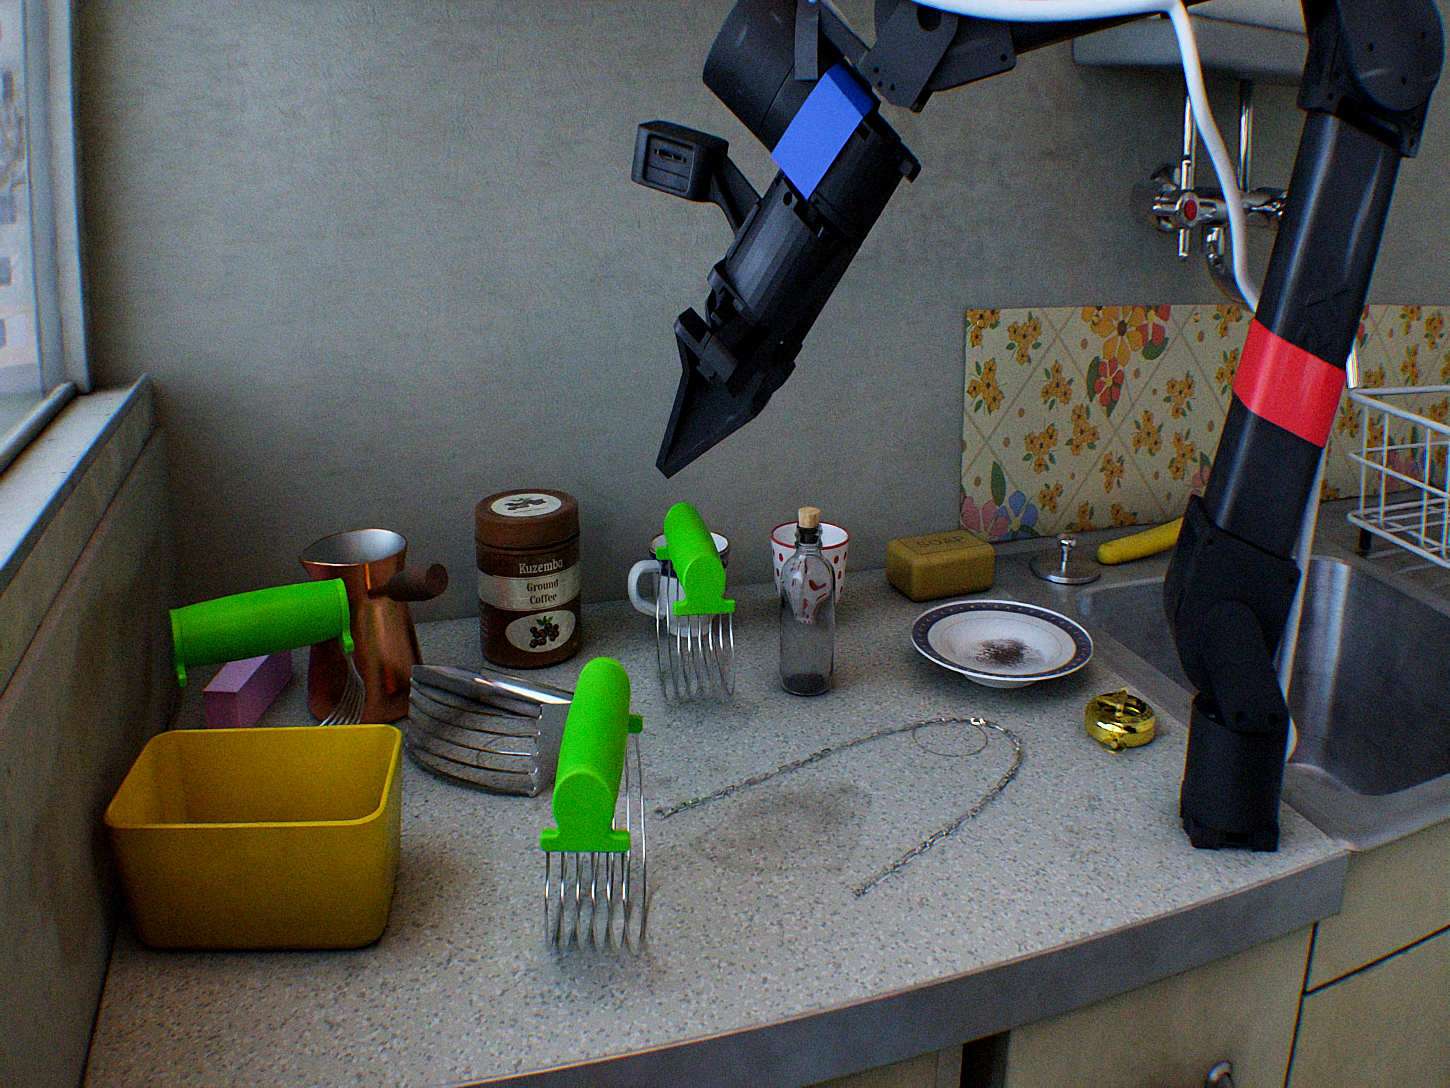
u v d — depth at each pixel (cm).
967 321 107.7
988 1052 66.4
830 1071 56.3
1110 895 63.0
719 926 61.7
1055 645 89.2
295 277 90.6
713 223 99.6
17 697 46.3
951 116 103.8
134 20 83.0
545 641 90.1
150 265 87.1
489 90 92.2
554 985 57.3
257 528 93.5
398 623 82.7
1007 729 80.5
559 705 75.1
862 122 62.8
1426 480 105.4
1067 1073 63.5
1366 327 122.6
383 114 90.2
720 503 104.6
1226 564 62.6
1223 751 65.2
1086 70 106.7
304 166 89.2
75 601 57.5
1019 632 92.5
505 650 90.2
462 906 63.0
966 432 109.9
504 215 94.5
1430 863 70.7
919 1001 57.0
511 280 95.7
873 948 59.8
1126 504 116.9
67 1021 48.5
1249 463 61.8
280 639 72.9
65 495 59.5
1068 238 109.6
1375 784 107.4
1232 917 62.7
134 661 71.9
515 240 95.1
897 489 109.4
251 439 92.0
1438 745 99.4
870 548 109.7
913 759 77.6
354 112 89.5
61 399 79.4
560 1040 53.7
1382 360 124.3
